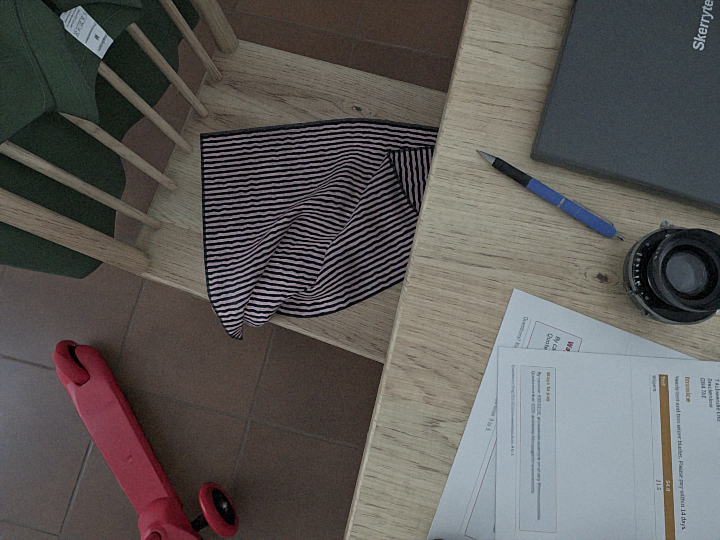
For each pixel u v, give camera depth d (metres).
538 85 0.429
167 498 0.996
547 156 0.400
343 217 0.710
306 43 1.270
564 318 0.391
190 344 1.130
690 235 0.355
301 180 0.723
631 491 0.366
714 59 0.412
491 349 0.387
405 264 0.699
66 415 1.102
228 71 0.756
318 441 1.091
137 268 0.680
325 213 0.699
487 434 0.375
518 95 0.427
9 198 0.466
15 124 0.431
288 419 1.100
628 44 0.415
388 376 0.384
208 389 1.112
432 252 0.402
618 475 0.368
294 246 0.697
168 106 1.239
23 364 1.123
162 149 1.218
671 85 0.408
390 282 0.695
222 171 0.725
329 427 1.096
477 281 0.397
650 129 0.401
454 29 1.277
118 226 1.182
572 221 0.406
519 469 0.369
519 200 0.410
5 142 0.460
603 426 0.375
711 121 0.402
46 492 1.073
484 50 0.435
